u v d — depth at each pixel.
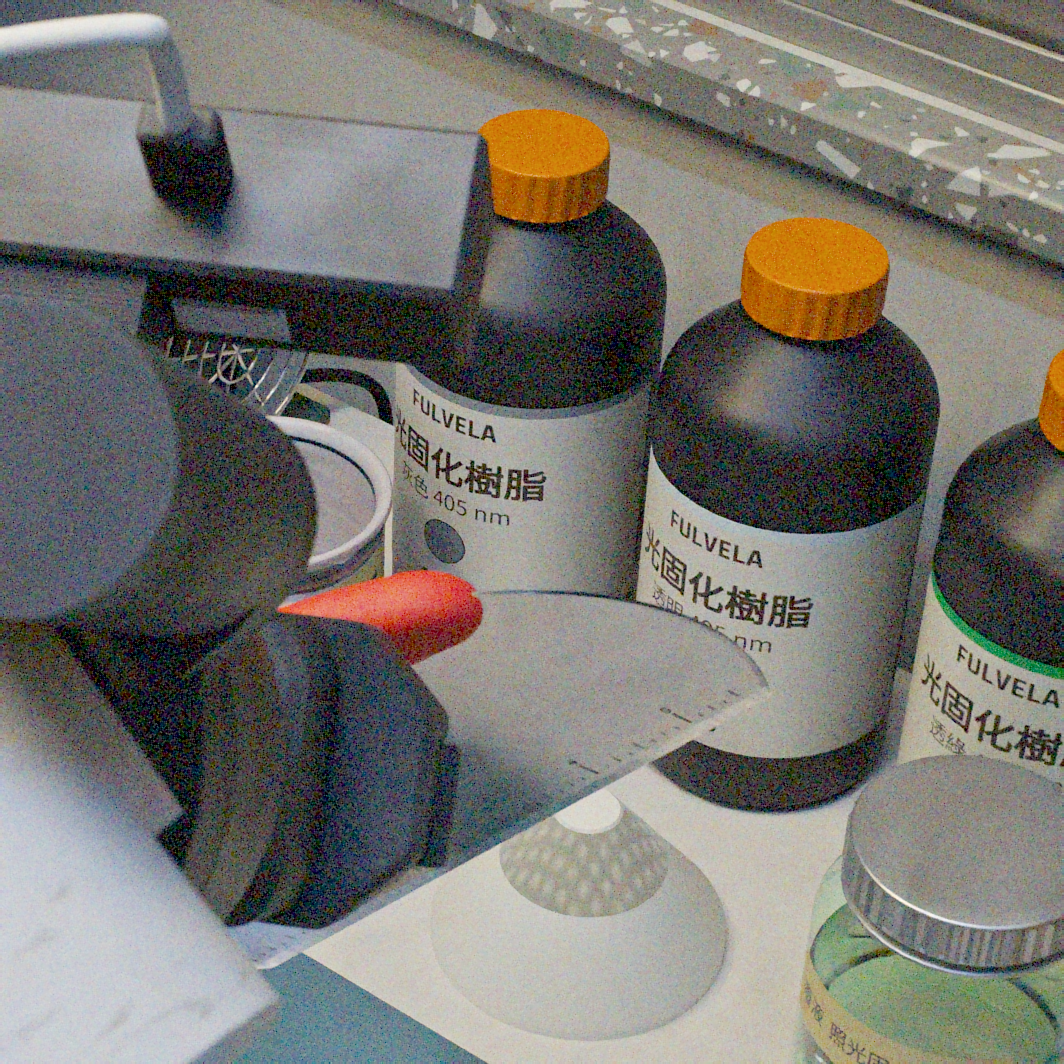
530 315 0.938
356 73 1.104
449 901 0.928
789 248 0.896
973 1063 0.806
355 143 0.445
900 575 0.938
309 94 1.126
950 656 0.886
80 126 0.450
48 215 0.444
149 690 0.379
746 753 0.965
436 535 1.003
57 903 0.307
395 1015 0.903
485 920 0.910
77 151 0.448
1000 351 0.977
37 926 0.304
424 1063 0.888
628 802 0.987
